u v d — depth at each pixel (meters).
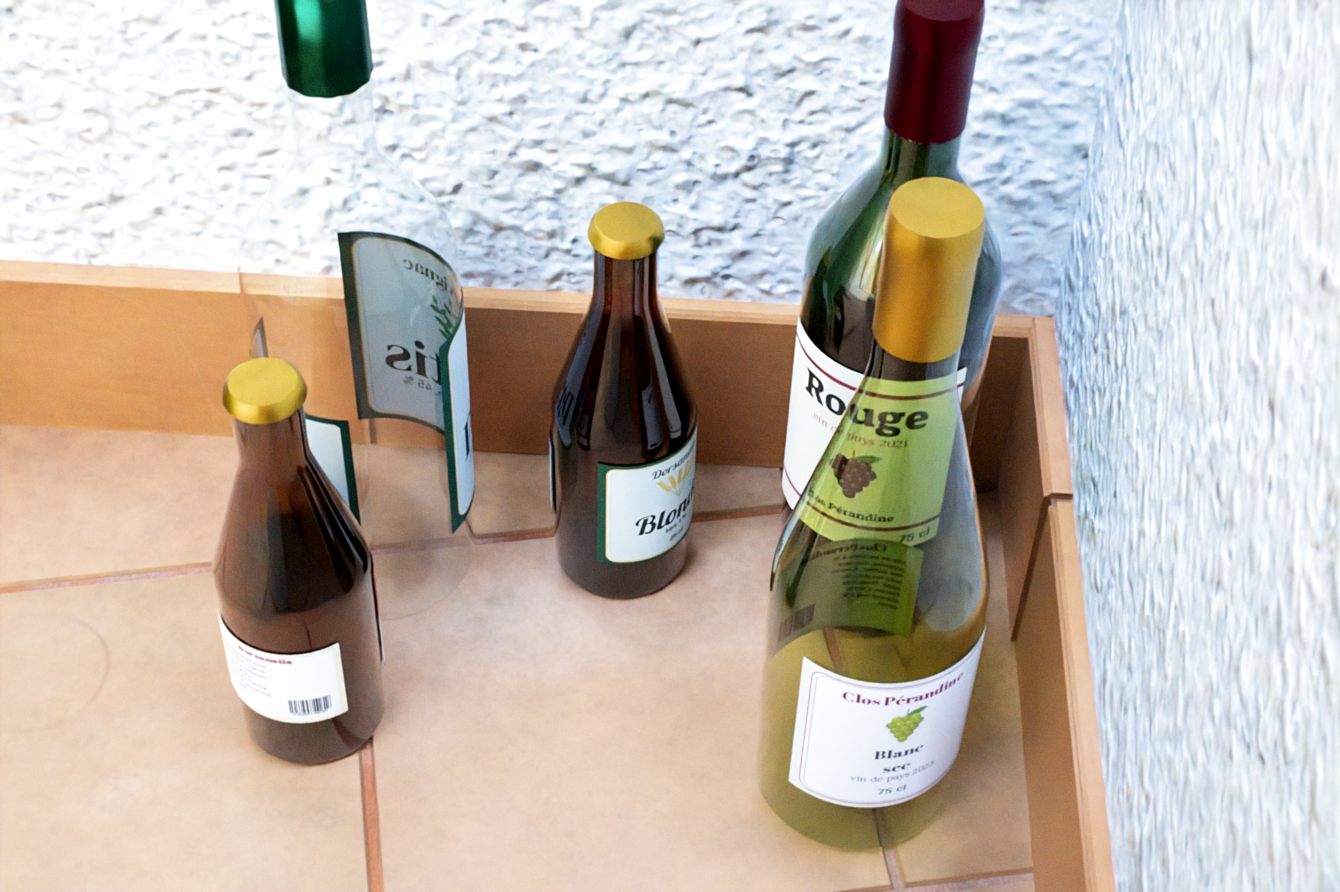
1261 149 0.566
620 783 0.838
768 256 0.880
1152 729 0.659
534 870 0.809
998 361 0.901
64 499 0.938
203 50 0.821
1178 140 0.669
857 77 0.811
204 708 0.860
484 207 0.870
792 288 0.892
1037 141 0.828
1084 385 0.811
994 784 0.841
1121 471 0.731
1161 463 0.668
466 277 0.899
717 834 0.822
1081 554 0.798
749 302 0.899
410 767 0.841
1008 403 0.919
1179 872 0.613
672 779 0.840
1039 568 0.838
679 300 0.899
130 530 0.926
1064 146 0.829
